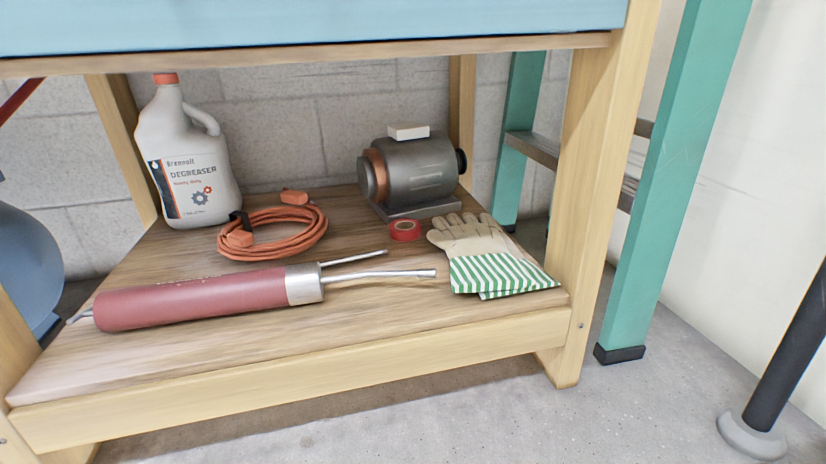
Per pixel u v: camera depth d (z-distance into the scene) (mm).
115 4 301
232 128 928
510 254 620
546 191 1206
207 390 487
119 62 336
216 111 904
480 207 860
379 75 949
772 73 577
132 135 815
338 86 939
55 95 823
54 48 305
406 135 771
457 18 360
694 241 743
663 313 811
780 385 503
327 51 368
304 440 586
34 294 669
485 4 360
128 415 477
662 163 545
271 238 764
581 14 383
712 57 496
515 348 579
